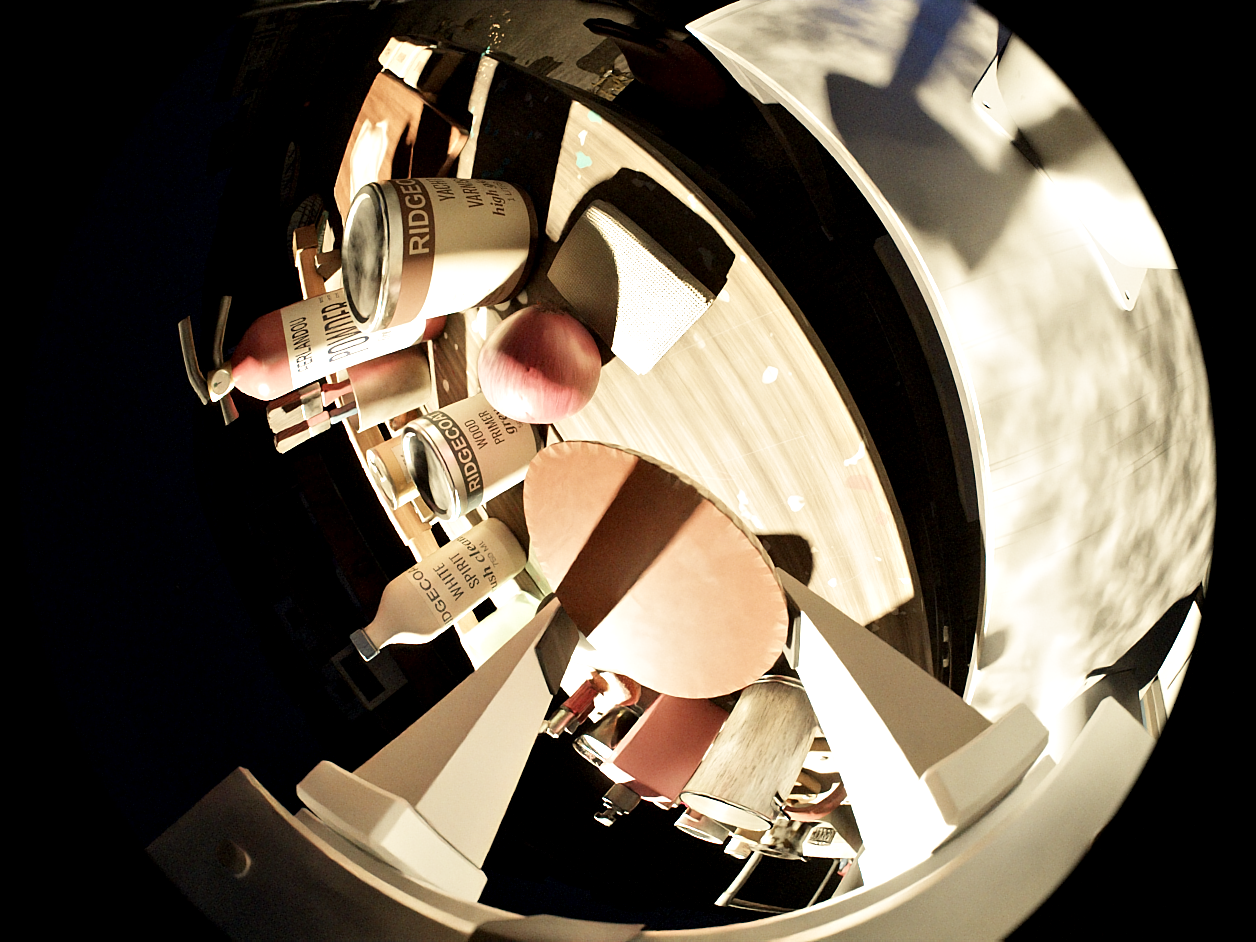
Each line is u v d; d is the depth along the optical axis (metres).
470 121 0.189
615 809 0.255
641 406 0.239
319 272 0.442
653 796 0.262
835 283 0.682
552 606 0.112
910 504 0.781
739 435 0.206
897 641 0.185
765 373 0.180
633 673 0.104
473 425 0.264
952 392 0.402
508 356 0.185
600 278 0.186
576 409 0.216
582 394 0.208
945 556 0.513
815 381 0.164
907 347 0.494
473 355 0.326
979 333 0.084
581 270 0.190
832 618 0.069
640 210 0.172
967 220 0.060
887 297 0.477
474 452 0.259
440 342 0.353
